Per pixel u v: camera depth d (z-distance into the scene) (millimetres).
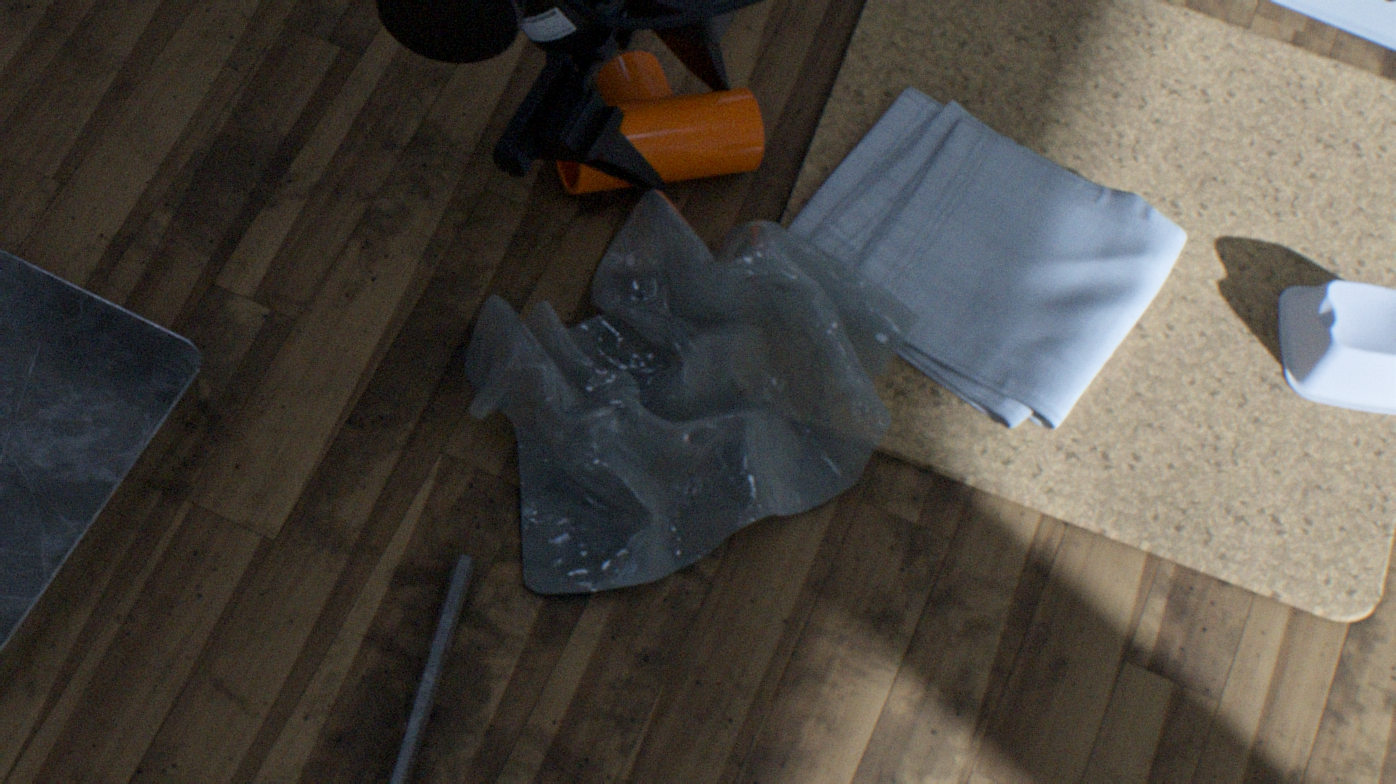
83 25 1395
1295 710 1162
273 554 1205
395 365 1269
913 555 1209
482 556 1206
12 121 1355
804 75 1383
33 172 1336
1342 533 1213
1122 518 1217
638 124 1308
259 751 1146
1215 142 1356
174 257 1305
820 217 1316
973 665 1175
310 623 1184
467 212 1325
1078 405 1255
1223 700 1165
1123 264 1292
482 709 1160
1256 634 1185
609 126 1243
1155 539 1211
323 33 1395
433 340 1278
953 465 1234
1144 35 1400
